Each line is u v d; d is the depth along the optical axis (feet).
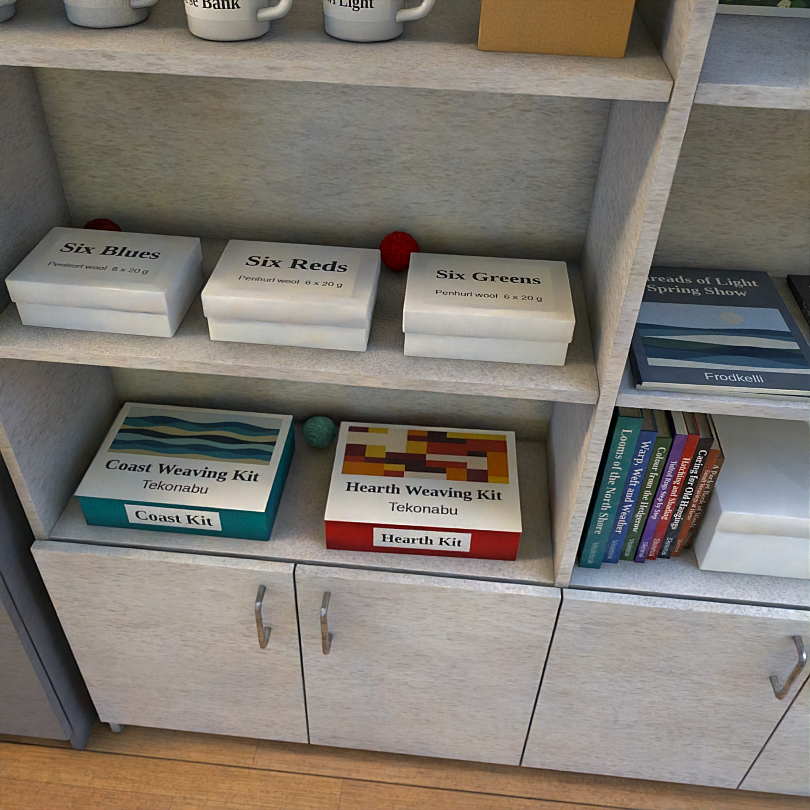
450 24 2.617
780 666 3.762
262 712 4.494
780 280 3.586
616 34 2.339
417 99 3.267
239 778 4.747
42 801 4.621
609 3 2.289
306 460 4.228
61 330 3.166
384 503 3.696
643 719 4.164
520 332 2.967
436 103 3.270
